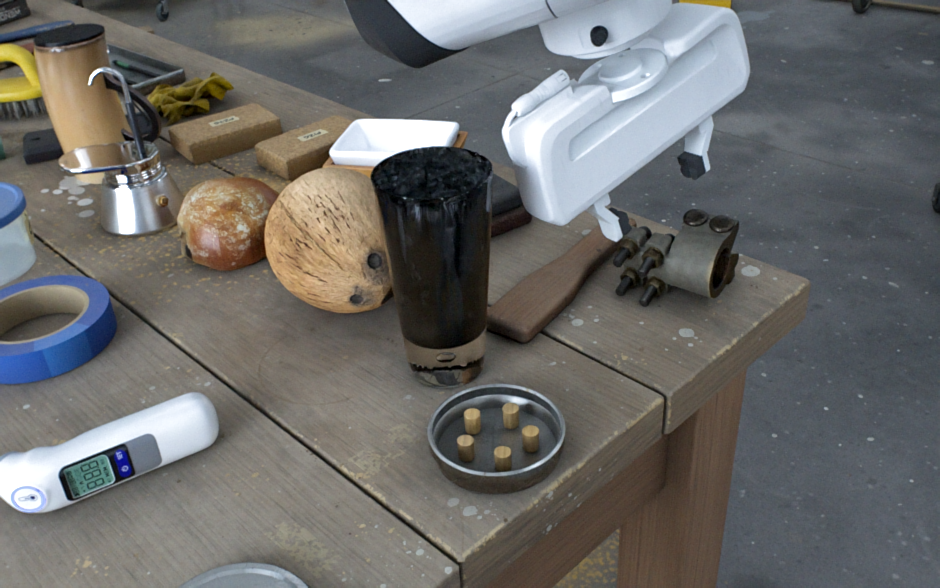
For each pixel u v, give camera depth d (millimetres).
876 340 2050
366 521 550
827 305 2173
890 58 3558
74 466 557
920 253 2349
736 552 1567
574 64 3673
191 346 710
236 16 4487
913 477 1694
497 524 542
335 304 692
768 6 4207
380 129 946
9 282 806
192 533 548
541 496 562
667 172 2812
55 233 878
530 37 3991
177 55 1320
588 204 640
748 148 2930
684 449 787
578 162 622
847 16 4027
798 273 2297
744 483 1702
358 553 529
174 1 4779
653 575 893
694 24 634
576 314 721
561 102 614
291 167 939
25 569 531
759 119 3121
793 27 3934
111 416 644
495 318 696
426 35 501
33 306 749
